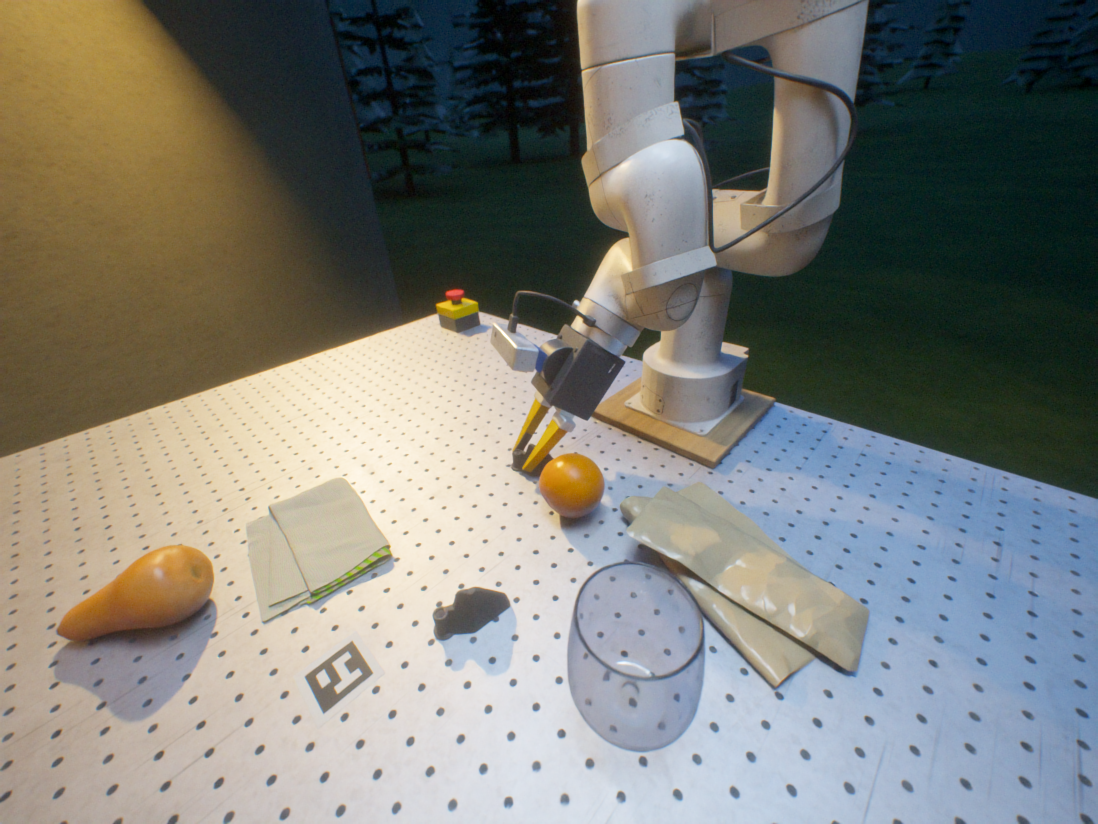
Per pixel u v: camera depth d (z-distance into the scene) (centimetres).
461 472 55.7
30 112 90.0
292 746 31.0
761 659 33.0
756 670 33.5
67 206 96.2
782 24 31.5
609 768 28.8
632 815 26.8
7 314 87.9
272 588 41.6
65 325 96.7
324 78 209.1
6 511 54.4
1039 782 27.2
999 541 42.3
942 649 34.1
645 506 44.4
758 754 29.0
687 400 57.1
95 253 101.4
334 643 37.2
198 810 28.3
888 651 34.2
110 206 104.0
